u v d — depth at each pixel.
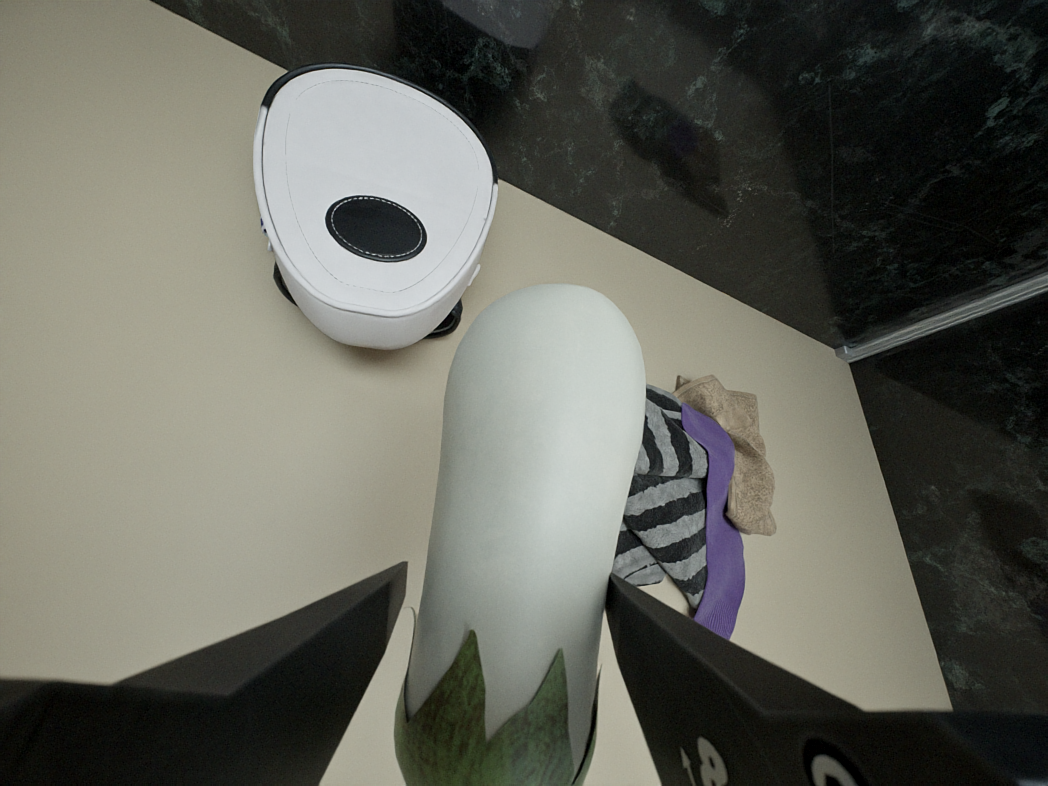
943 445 0.527
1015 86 0.319
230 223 0.306
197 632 0.212
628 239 0.522
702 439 0.388
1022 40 0.294
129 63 0.321
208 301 0.278
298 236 0.220
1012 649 0.423
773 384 0.551
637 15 0.313
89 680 0.190
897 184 0.404
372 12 0.337
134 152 0.296
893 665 0.436
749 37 0.315
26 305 0.234
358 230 0.237
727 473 0.365
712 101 0.360
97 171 0.279
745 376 0.529
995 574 0.450
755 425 0.463
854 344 0.656
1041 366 0.465
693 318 0.529
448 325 0.323
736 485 0.386
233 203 0.314
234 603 0.223
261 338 0.283
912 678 0.441
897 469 0.568
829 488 0.513
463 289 0.285
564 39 0.334
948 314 0.552
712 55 0.329
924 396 0.563
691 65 0.338
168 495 0.228
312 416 0.278
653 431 0.356
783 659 0.374
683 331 0.508
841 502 0.512
